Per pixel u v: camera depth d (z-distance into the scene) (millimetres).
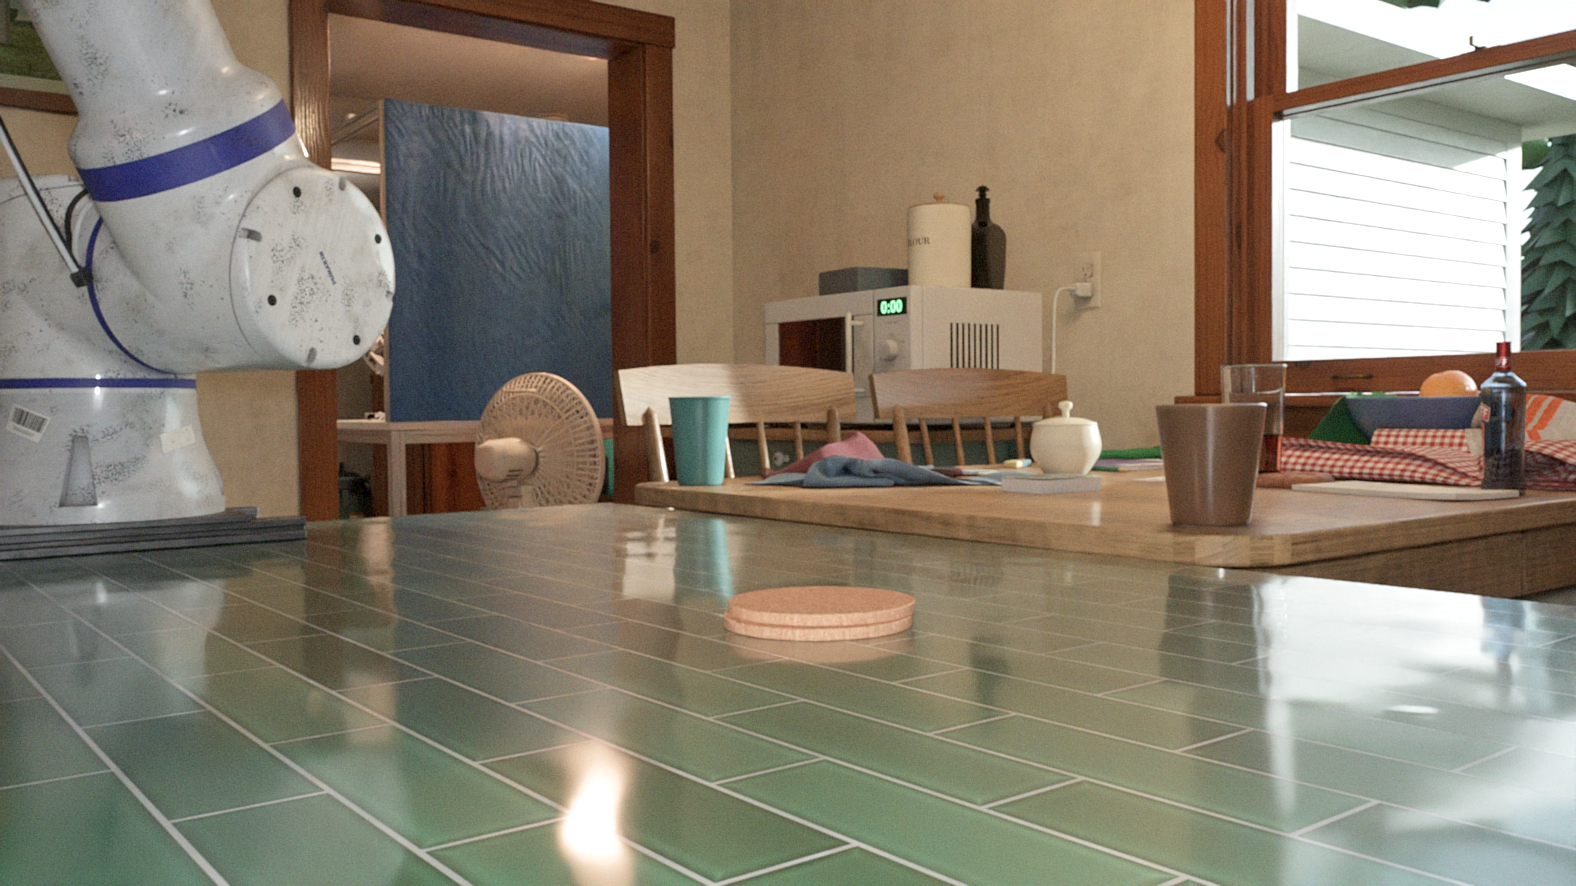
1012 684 532
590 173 4264
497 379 4080
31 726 478
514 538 1142
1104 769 408
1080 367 2647
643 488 1591
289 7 2901
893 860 329
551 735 457
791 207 3421
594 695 519
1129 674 549
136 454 1065
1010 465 1925
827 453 1642
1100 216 2595
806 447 2779
